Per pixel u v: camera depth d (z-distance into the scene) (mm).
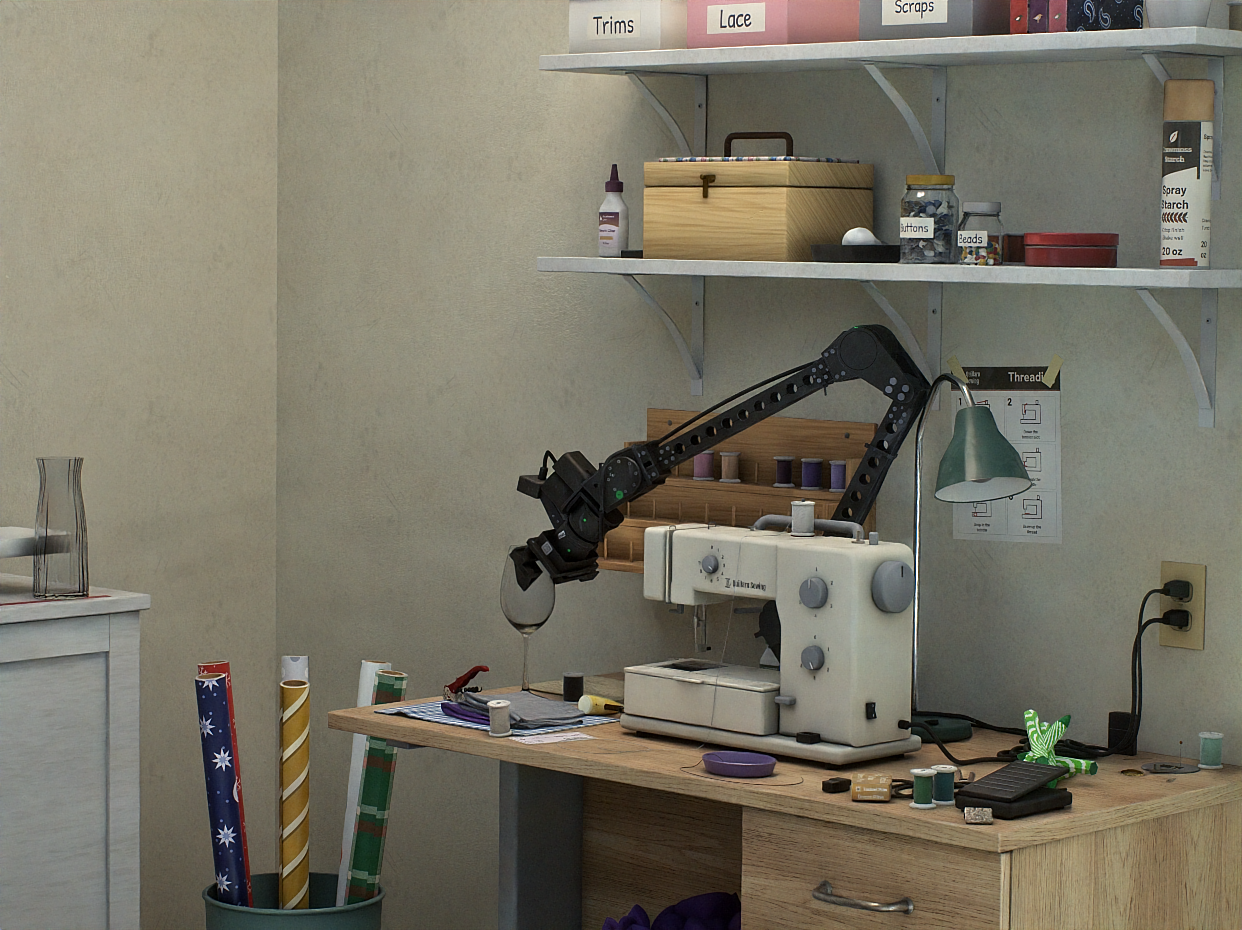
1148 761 4061
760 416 4295
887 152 4431
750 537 4099
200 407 5300
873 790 3740
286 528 5417
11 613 4339
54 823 4439
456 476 5102
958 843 3610
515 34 4956
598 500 4370
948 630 4394
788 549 4024
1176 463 4110
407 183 5153
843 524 4124
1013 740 4217
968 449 4007
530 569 4424
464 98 5046
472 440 5071
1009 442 4302
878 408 4465
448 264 5092
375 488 5246
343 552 5312
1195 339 4080
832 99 4498
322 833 5387
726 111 4645
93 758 4481
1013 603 4311
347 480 5296
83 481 5133
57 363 5081
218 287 5312
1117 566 4185
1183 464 4103
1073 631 4241
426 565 5165
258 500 5405
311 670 5387
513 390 4997
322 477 5342
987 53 4032
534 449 4970
